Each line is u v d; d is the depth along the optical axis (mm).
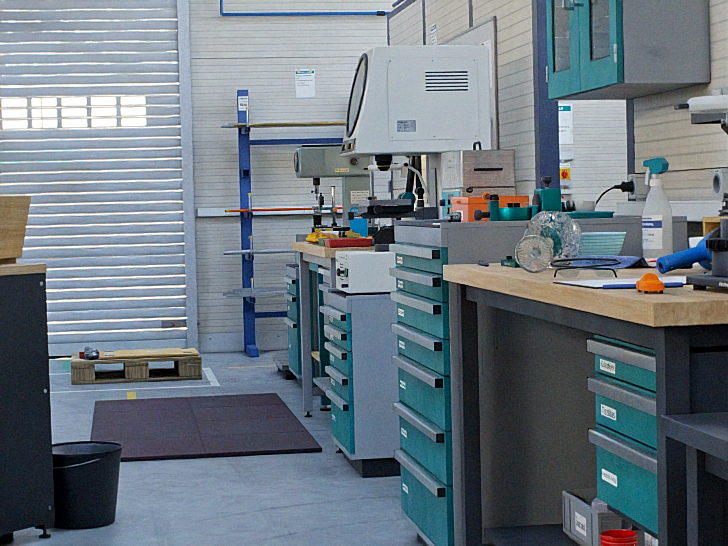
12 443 4927
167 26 11141
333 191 8605
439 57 6081
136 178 11151
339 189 11435
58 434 7393
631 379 2798
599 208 11750
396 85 6057
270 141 11212
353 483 5920
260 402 8248
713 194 4166
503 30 6562
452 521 4214
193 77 11237
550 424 4242
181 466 6402
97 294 11142
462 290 4078
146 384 9391
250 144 11190
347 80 11411
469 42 7152
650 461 2643
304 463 6403
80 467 5152
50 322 11106
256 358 10808
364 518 5259
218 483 5990
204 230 11295
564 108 11672
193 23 11221
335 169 9062
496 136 6702
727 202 3648
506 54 6526
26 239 11048
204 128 11264
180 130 11186
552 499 4251
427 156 8271
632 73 4247
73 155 11075
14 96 10999
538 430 4237
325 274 6809
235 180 11315
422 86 6073
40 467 5027
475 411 4097
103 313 11154
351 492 5737
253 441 6898
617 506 2901
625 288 2888
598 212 4301
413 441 4674
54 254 11083
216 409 8009
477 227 4188
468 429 4096
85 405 8459
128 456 6565
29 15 10987
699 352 2570
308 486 5880
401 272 4660
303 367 7756
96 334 11152
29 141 11026
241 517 5327
